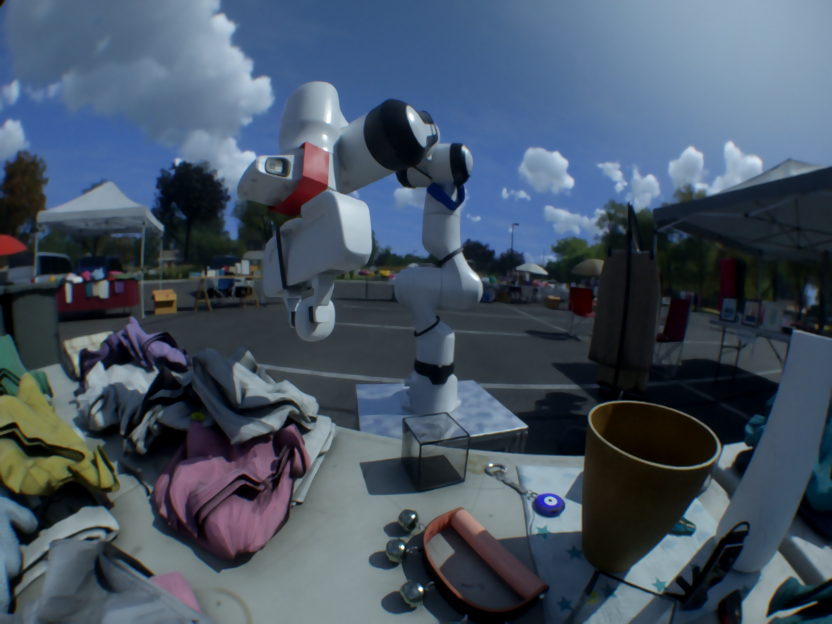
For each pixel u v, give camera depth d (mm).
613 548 192
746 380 2344
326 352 3345
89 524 113
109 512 167
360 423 732
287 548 241
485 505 344
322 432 448
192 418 302
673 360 3547
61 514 100
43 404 133
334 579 215
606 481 200
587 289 5601
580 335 5501
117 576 51
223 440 320
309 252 291
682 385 2449
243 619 141
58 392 314
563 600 186
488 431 727
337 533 279
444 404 819
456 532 296
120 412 282
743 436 1220
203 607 134
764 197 1383
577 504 327
